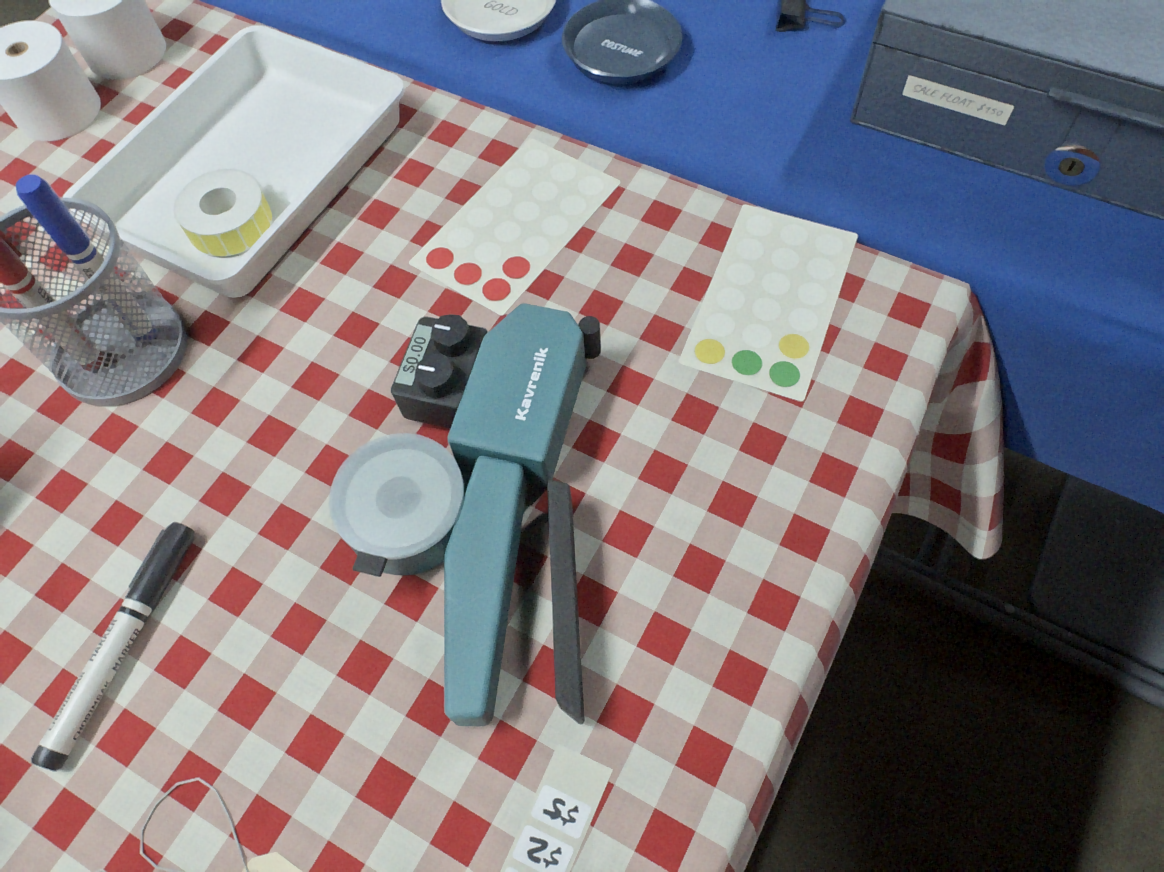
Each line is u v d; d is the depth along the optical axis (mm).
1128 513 1272
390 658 483
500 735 462
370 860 436
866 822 1114
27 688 482
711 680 472
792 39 712
